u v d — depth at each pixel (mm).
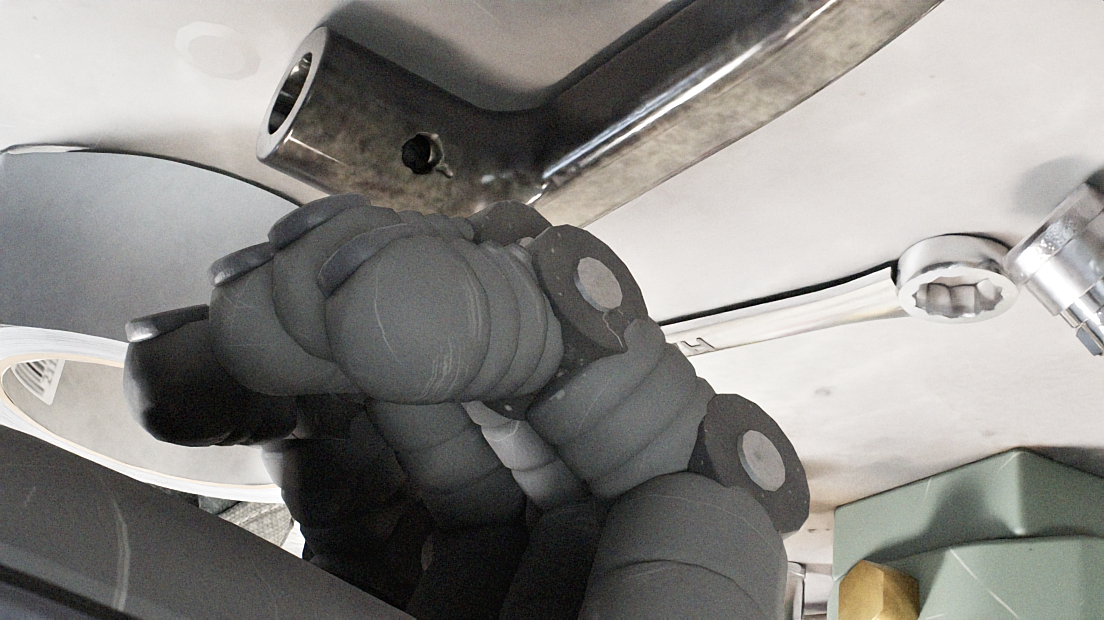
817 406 334
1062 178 225
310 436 121
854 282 260
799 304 268
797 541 460
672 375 94
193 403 106
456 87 210
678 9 189
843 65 168
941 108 208
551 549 103
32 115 222
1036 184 227
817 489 399
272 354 100
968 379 312
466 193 199
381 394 80
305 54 193
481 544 118
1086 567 328
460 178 198
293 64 196
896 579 346
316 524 124
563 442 94
